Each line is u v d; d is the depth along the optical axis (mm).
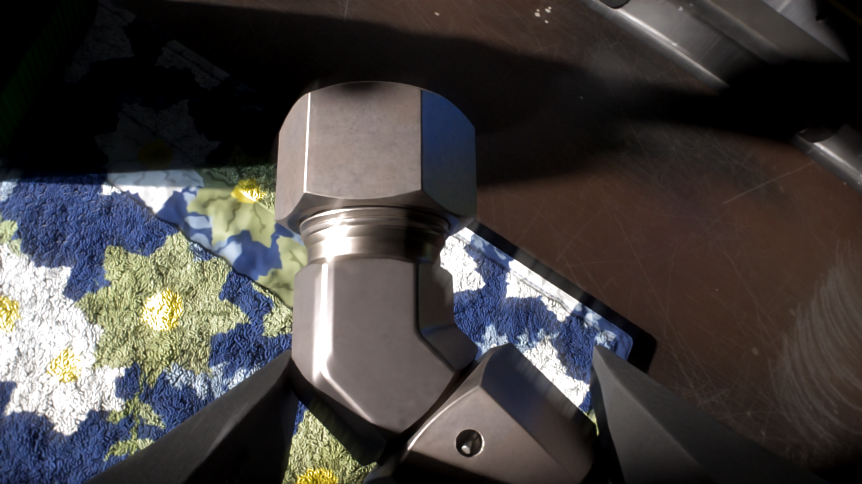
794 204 372
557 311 287
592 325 289
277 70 309
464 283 281
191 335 238
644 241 325
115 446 213
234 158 276
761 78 370
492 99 339
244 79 301
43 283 230
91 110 267
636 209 333
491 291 283
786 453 293
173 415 224
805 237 362
